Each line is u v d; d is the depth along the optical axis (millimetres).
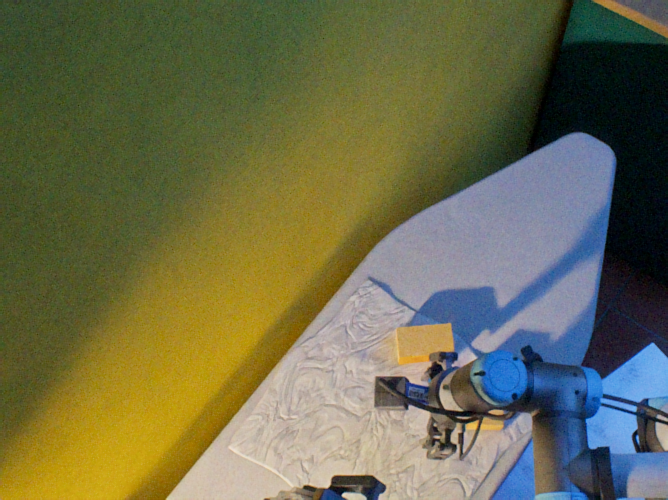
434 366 1220
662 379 1373
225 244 1047
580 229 1404
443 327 1313
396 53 1156
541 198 1433
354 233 1432
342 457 1264
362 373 1318
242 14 803
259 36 849
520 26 1558
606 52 1763
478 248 1399
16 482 945
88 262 821
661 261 2213
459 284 1374
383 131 1279
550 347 1320
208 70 808
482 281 1374
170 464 1318
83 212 769
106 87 700
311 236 1274
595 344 2235
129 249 869
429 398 1118
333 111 1092
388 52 1132
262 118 947
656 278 2296
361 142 1230
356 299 1371
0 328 763
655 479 932
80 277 824
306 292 1397
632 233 2200
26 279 755
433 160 1574
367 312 1361
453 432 1270
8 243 707
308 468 1260
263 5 824
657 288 2293
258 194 1046
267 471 1262
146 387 1088
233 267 1104
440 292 1370
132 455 1174
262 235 1124
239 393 1400
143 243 885
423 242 1410
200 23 757
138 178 812
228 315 1179
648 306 2272
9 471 919
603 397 1110
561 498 947
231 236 1049
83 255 807
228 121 890
